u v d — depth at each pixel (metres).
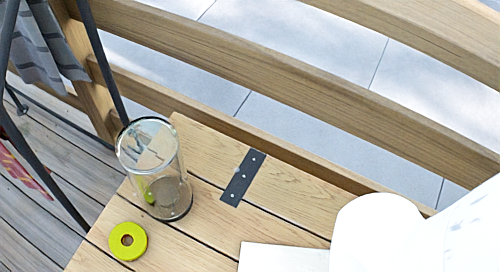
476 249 0.176
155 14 0.755
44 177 0.783
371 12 0.458
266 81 0.764
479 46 0.428
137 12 0.774
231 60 0.763
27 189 1.413
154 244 0.744
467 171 0.672
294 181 0.825
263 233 0.766
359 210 0.391
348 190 0.944
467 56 0.430
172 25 0.758
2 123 0.606
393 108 0.657
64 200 0.889
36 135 1.541
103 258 0.722
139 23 0.802
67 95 0.900
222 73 0.811
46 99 1.640
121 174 1.470
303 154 0.926
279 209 0.793
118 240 0.725
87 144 1.531
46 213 1.368
